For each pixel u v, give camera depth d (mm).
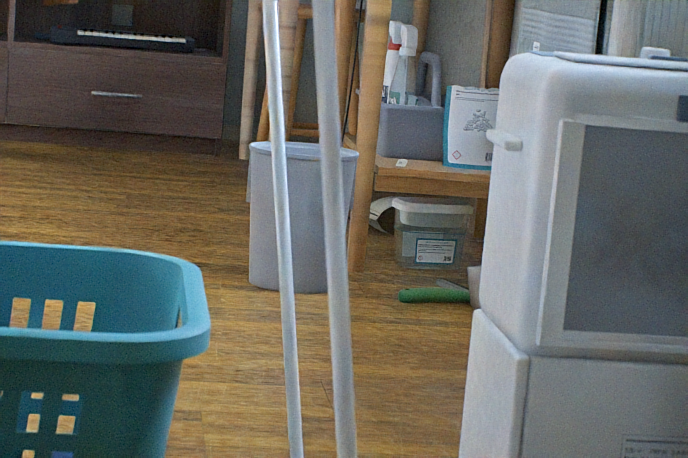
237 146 5009
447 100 3183
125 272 1684
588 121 1539
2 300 1672
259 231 2893
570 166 1540
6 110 4629
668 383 1599
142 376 1349
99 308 1685
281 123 1761
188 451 1922
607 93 1546
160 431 1390
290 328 1797
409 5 5143
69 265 1679
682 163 1559
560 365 1583
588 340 1574
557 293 1559
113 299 1685
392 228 3514
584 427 1596
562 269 1555
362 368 2390
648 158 1554
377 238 3543
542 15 2299
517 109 1642
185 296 1502
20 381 1329
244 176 4346
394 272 3165
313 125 4413
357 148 3094
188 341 1351
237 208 3790
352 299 2876
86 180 4023
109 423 1349
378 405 2197
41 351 1305
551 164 1554
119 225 3422
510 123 1668
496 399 1650
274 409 2133
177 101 4664
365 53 3063
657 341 1582
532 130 1575
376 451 1988
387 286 3021
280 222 1777
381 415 2149
